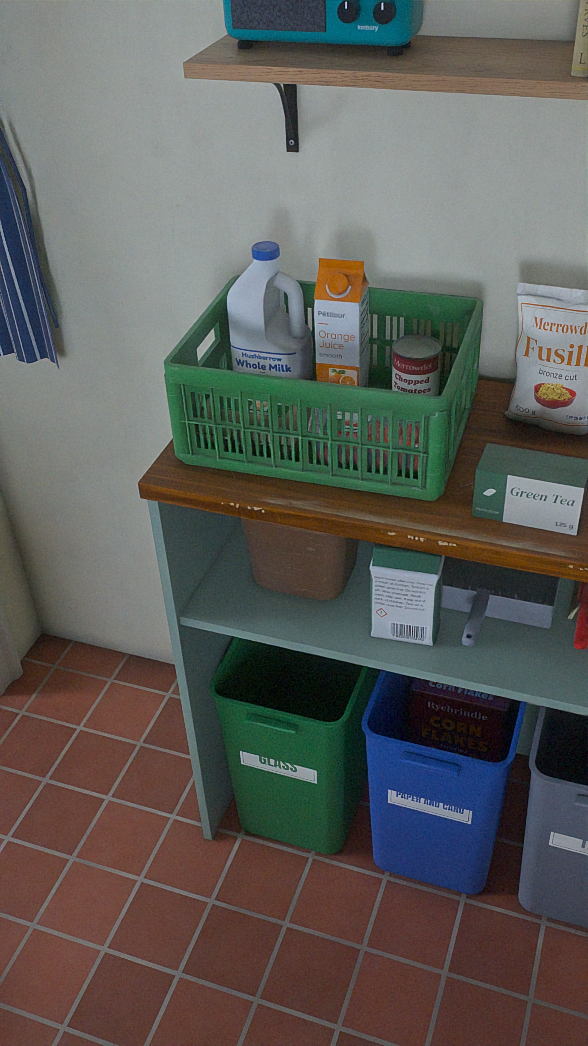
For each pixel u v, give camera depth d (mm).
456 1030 1727
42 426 2091
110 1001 1792
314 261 1649
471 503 1391
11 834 2073
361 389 1314
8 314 1862
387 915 1898
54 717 2315
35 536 2314
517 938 1851
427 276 1598
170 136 1600
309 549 1602
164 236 1715
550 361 1450
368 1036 1725
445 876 1906
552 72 1215
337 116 1491
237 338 1533
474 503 1355
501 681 1522
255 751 1854
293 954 1846
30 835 2070
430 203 1524
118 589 2329
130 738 2257
